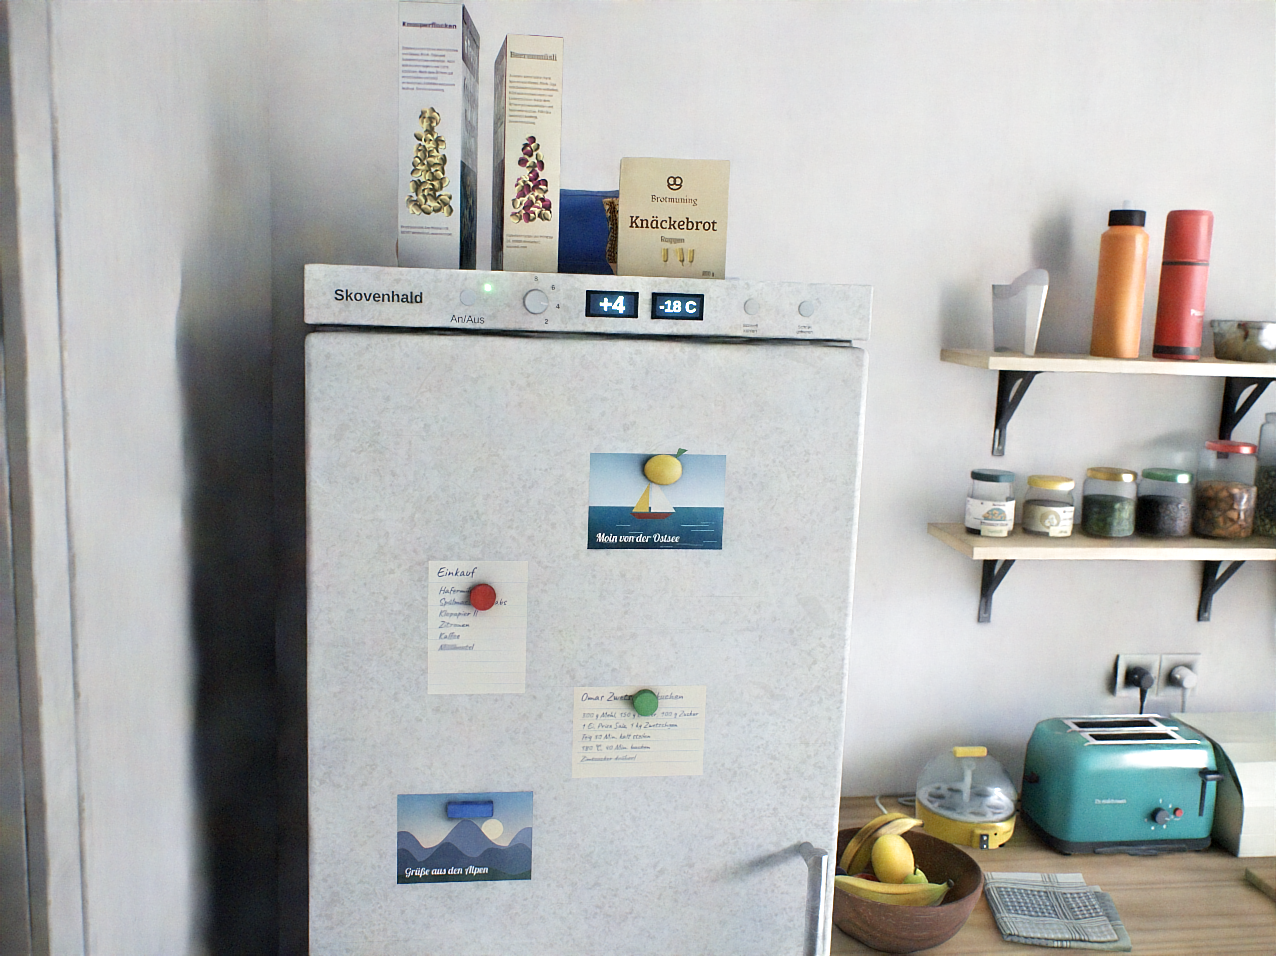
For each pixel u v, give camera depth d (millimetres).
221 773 1565
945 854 1774
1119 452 2151
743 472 1327
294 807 2049
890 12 1970
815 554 1354
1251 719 2163
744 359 1307
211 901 1513
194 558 1392
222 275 1528
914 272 2046
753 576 1348
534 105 1364
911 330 2062
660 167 1387
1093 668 2213
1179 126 2069
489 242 1942
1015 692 2199
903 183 2019
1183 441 2165
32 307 820
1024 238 2063
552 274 1271
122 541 1100
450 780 1338
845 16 1961
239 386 1652
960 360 1988
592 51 1916
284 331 1920
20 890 869
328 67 1866
